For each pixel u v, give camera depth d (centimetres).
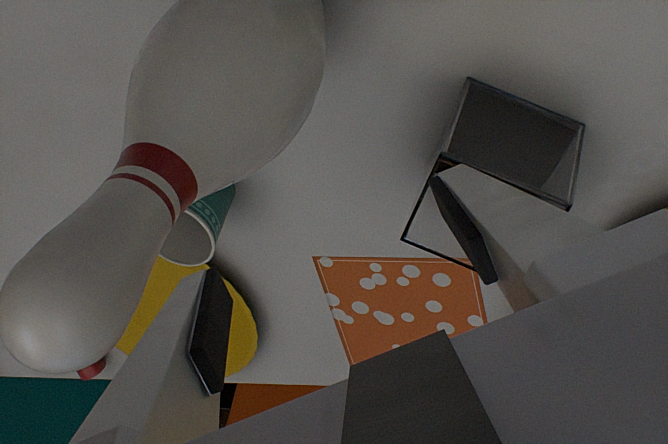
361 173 77.7
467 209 12.0
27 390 168.4
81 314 41.1
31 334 40.7
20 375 120.9
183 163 50.0
